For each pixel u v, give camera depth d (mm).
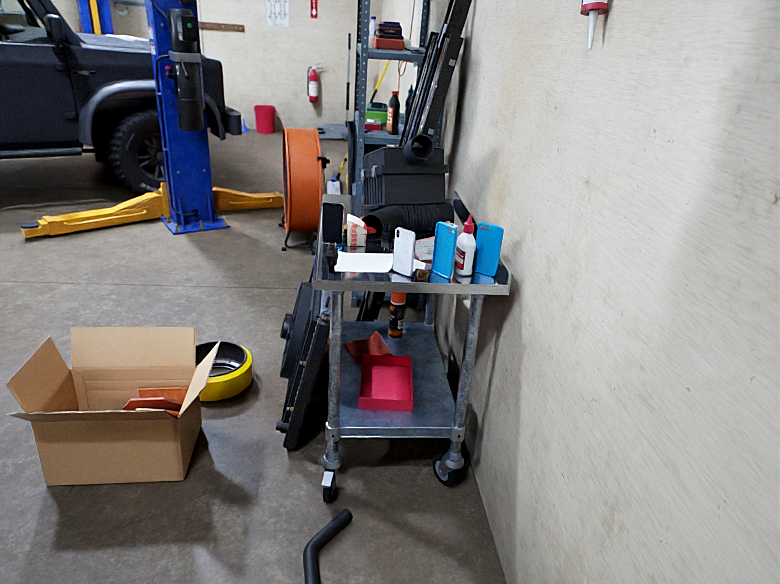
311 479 2140
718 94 859
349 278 1665
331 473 1994
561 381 1401
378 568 1815
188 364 2257
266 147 7368
